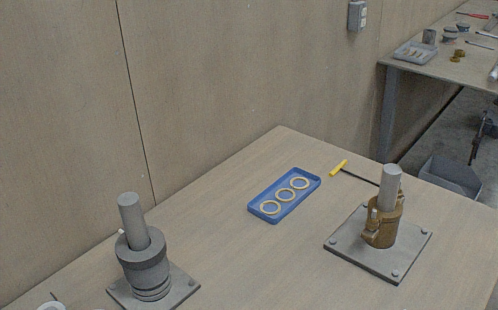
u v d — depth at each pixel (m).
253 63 1.181
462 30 2.082
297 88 1.399
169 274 0.810
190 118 1.064
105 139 0.886
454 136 2.600
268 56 1.222
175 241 0.951
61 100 0.776
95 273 0.876
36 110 0.743
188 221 1.005
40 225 0.826
